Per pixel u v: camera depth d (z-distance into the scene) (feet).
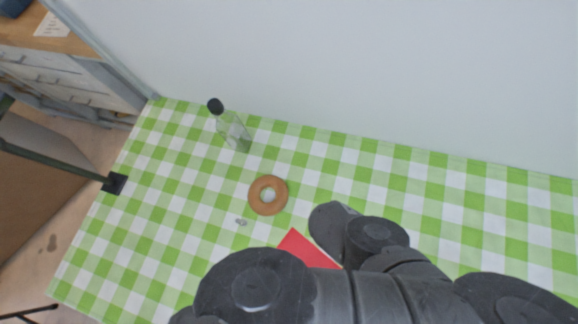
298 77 1.607
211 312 0.167
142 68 2.138
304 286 0.183
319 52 1.350
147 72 2.179
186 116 2.445
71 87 3.885
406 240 0.392
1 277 4.941
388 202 1.876
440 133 1.710
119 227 2.138
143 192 2.222
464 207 1.786
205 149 2.281
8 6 2.751
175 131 2.402
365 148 2.053
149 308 1.869
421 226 1.785
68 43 2.542
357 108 1.730
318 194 1.978
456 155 1.915
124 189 2.262
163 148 2.354
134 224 2.127
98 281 2.000
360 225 0.431
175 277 1.920
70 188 5.039
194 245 1.985
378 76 1.384
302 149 2.135
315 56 1.387
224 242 1.957
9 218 4.459
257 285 0.185
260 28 1.318
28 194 4.473
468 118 1.483
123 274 1.990
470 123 1.519
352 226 0.430
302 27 1.230
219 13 1.307
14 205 4.397
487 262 1.649
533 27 0.916
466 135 1.643
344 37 1.210
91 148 5.734
